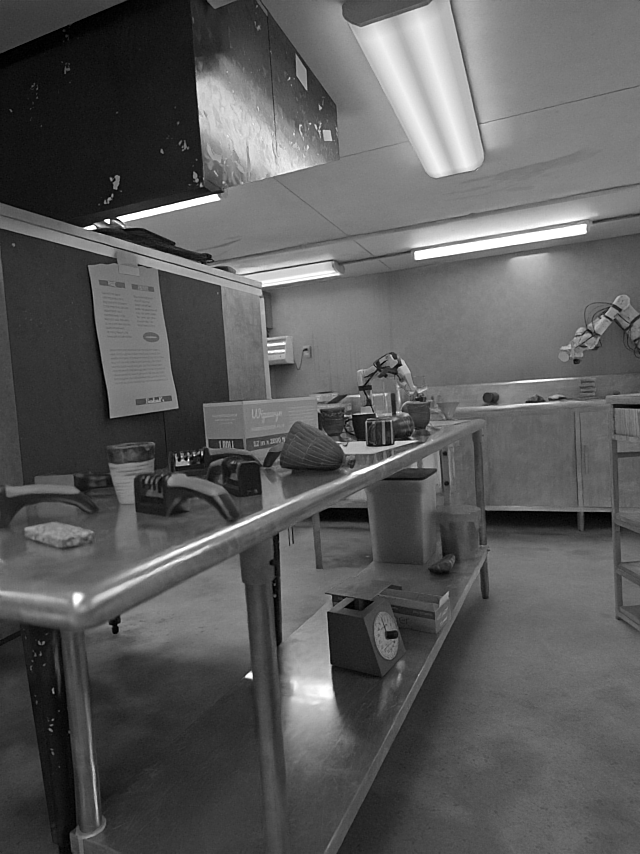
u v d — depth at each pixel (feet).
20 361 3.931
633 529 7.260
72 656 3.292
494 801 4.568
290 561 11.685
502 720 5.662
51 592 1.692
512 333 14.906
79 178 4.252
